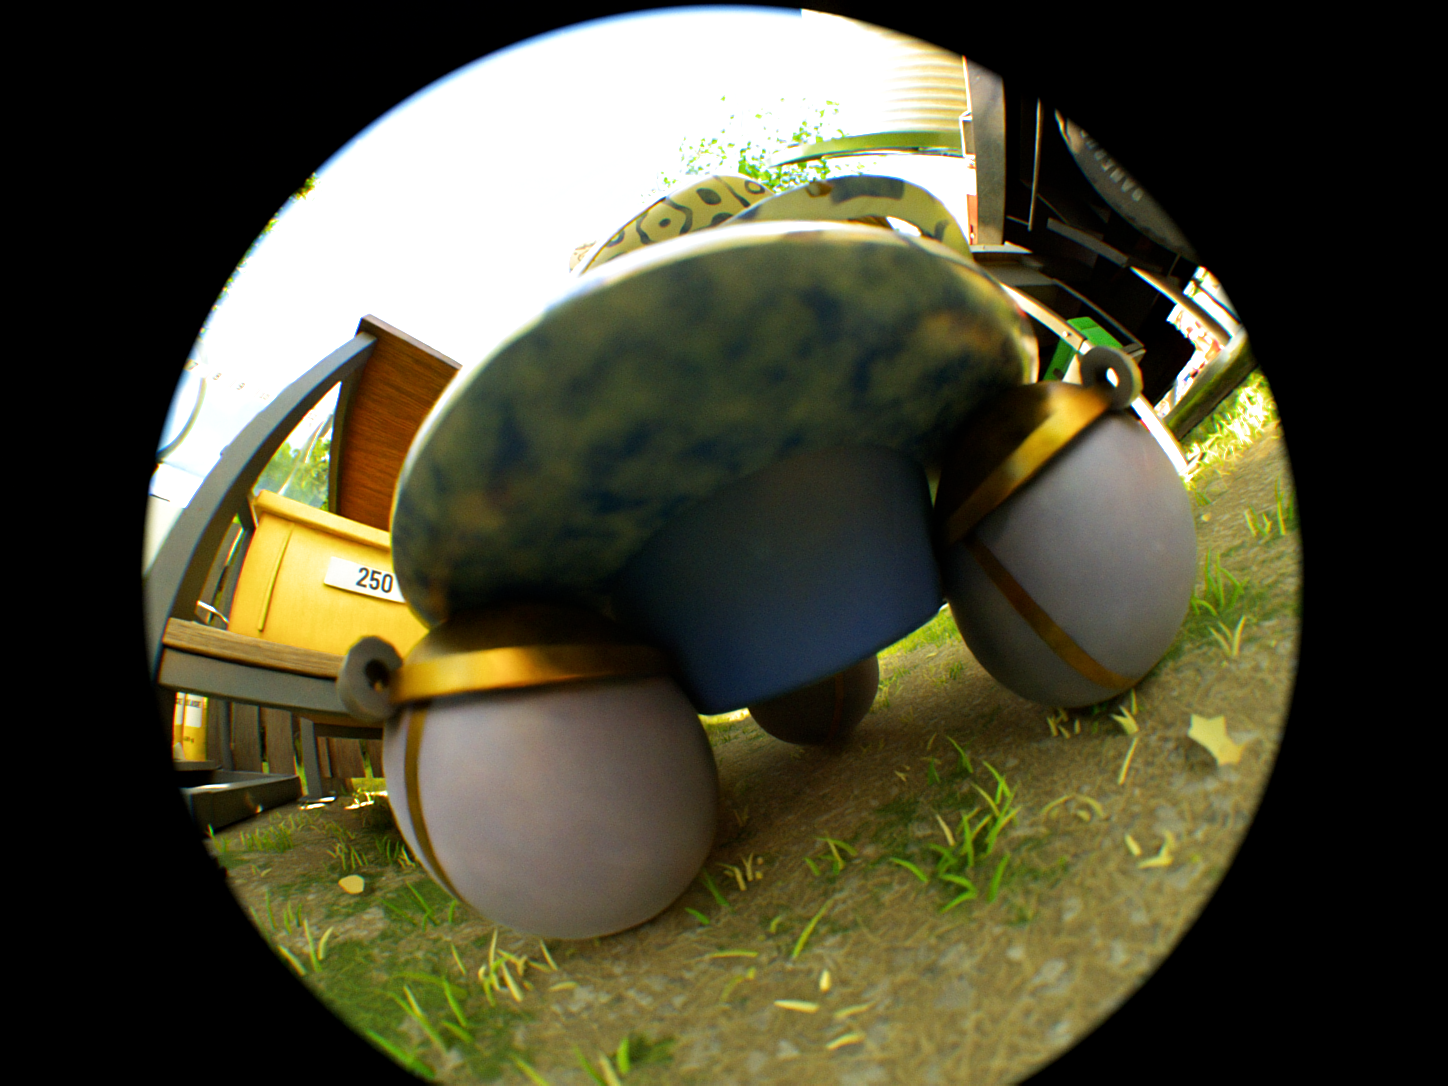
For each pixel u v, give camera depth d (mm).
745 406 71
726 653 118
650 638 142
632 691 96
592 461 70
